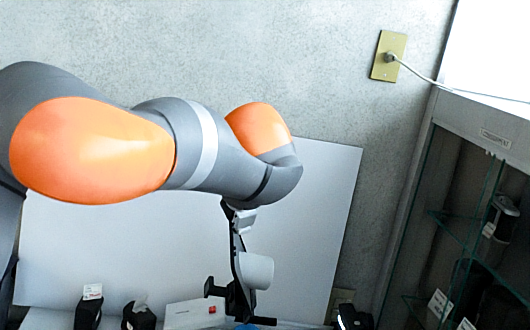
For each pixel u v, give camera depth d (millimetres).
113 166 571
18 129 559
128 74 1286
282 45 1301
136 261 1386
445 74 1344
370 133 1386
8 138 566
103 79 1284
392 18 1308
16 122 562
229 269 1418
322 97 1347
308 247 1430
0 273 604
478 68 1354
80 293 1387
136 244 1376
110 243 1368
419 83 1361
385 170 1419
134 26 1256
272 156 890
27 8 1223
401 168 1422
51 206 1332
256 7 1270
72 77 616
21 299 1373
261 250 1417
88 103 581
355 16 1298
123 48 1268
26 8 1223
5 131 569
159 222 1371
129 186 604
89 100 586
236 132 891
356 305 1528
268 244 1416
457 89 1375
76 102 573
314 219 1416
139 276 1395
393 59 1291
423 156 1370
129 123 603
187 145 711
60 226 1345
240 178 822
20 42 1242
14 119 564
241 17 1273
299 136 1370
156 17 1255
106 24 1249
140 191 638
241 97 1327
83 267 1373
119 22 1250
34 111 558
